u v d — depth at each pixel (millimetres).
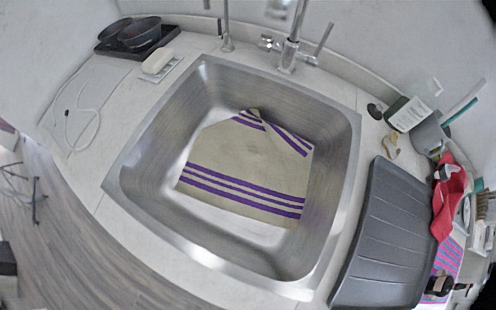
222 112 519
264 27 364
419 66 207
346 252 211
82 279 745
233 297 189
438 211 192
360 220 223
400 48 214
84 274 773
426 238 185
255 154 442
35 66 249
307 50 357
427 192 229
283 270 245
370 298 158
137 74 379
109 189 254
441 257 145
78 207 1026
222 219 392
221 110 520
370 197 244
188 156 457
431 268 133
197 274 205
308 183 416
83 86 370
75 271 763
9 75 153
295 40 293
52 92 365
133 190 295
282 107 412
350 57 319
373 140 298
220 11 370
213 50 409
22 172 1099
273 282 198
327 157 384
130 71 386
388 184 252
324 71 380
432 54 159
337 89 355
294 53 315
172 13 423
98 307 648
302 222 344
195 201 410
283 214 392
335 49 325
